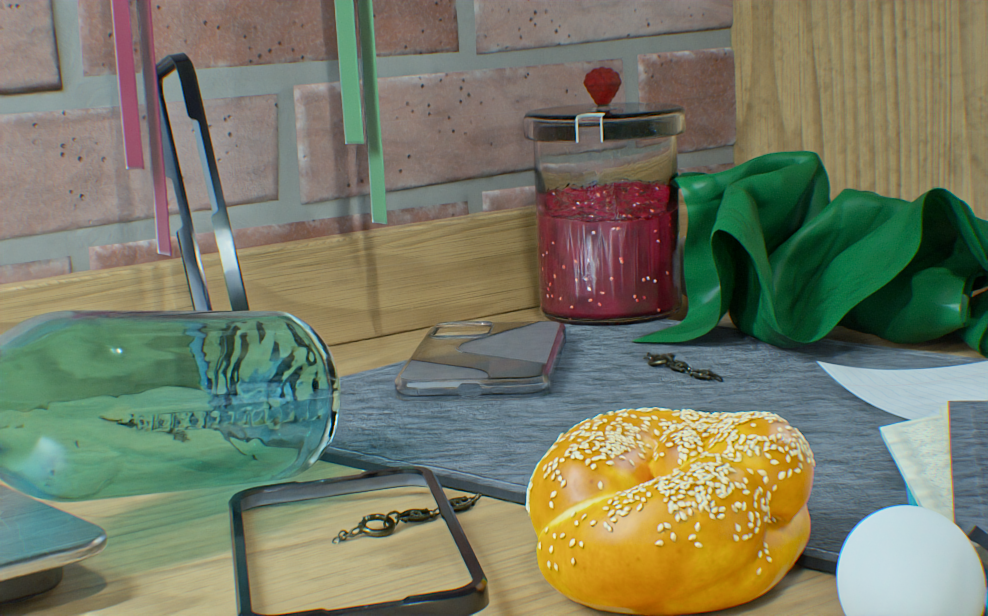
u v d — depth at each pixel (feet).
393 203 3.684
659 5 4.043
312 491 2.522
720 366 3.165
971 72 3.711
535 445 2.709
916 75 3.816
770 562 2.019
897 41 3.841
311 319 3.538
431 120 3.707
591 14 3.929
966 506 2.095
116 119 3.297
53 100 3.225
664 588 1.967
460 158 3.761
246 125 3.459
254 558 2.303
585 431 2.144
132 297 3.303
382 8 3.614
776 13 4.082
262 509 2.512
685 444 2.069
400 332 3.669
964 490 2.158
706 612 2.040
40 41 3.187
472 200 3.802
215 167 2.954
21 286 3.175
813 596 2.073
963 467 2.251
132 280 3.300
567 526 2.025
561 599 2.104
